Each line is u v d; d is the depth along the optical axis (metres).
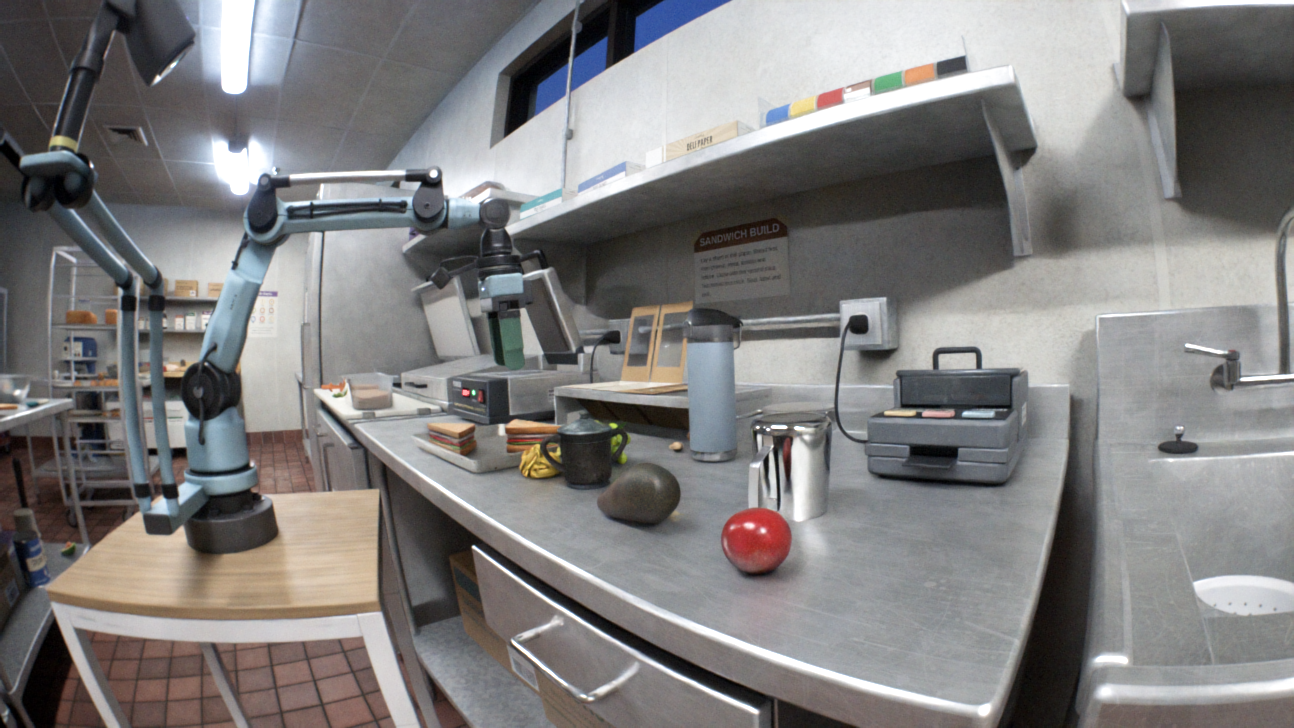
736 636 0.301
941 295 0.971
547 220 1.307
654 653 0.370
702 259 1.354
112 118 1.377
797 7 1.175
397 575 1.091
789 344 1.191
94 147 1.481
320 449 1.855
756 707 0.297
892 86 0.787
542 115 1.939
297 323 4.631
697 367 0.827
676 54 1.445
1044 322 0.844
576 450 0.659
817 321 1.108
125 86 1.225
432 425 0.871
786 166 0.986
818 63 1.141
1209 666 0.156
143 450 1.678
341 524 0.560
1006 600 0.305
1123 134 0.735
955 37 0.930
